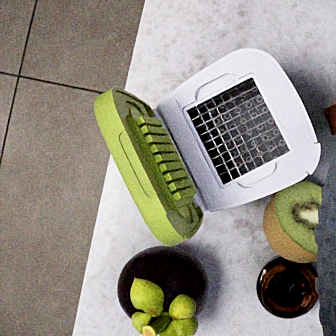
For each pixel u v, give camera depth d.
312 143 0.340
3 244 1.398
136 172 0.279
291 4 0.419
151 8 0.437
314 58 0.416
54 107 1.377
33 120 1.386
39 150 1.383
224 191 0.349
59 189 1.374
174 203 0.292
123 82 1.348
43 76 1.383
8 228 1.396
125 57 1.348
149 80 0.437
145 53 0.437
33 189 1.385
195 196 0.348
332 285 0.083
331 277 0.083
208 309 0.428
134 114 0.302
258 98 0.395
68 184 1.370
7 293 1.396
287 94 0.342
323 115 0.415
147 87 0.437
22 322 1.389
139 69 0.438
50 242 1.377
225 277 0.426
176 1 0.434
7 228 1.396
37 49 1.386
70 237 1.368
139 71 0.438
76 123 1.367
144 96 0.437
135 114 0.303
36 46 1.386
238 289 0.424
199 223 0.327
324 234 0.088
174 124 0.351
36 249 1.383
